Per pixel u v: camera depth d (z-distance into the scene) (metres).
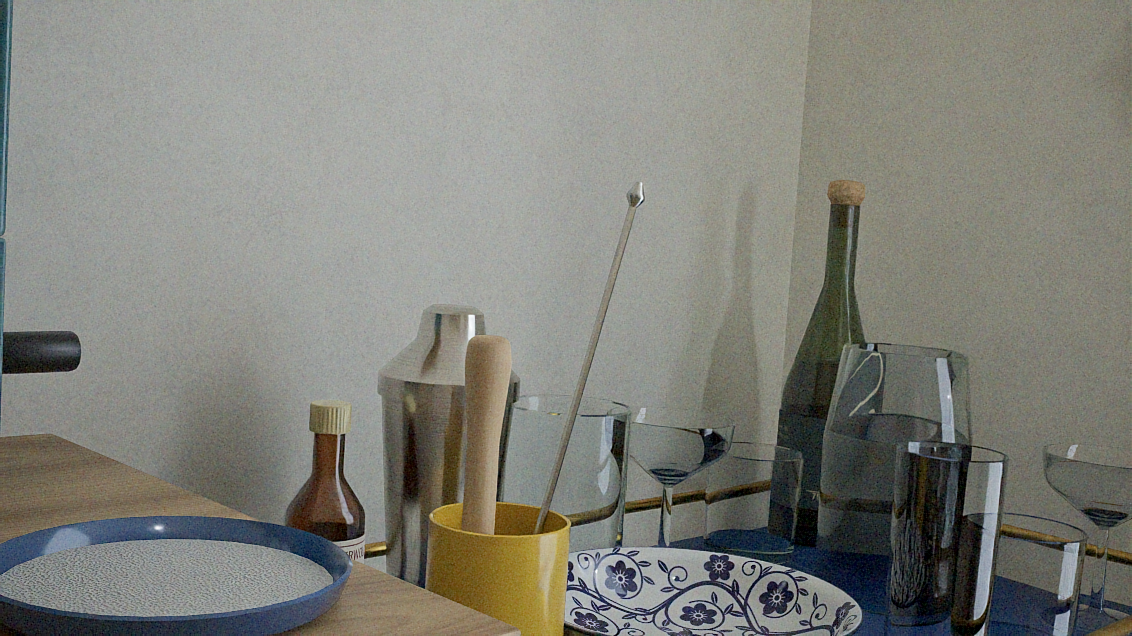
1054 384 1.093
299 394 0.894
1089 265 1.070
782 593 0.832
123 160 0.786
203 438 0.844
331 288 0.903
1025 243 1.111
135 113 0.789
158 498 0.608
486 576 0.639
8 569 0.460
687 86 1.150
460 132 0.971
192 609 0.427
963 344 1.154
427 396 0.772
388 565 0.810
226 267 0.844
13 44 0.733
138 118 0.790
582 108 1.060
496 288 1.013
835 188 1.101
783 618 0.818
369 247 0.923
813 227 1.270
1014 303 1.118
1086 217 1.072
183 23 0.805
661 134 1.132
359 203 0.913
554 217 1.050
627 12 1.086
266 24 0.846
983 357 1.140
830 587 0.805
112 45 0.774
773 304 1.276
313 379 0.901
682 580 0.861
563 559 0.662
